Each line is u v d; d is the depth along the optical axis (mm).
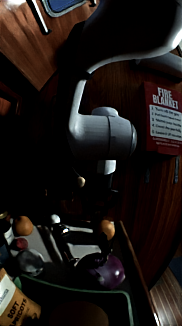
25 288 107
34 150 435
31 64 266
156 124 356
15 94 347
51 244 294
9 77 264
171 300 365
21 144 435
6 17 67
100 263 165
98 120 210
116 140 207
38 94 412
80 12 183
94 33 69
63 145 203
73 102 148
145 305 83
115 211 444
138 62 323
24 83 320
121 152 221
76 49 88
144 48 73
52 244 295
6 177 453
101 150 216
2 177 454
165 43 59
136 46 73
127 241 272
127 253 233
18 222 291
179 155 383
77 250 281
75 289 105
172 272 692
